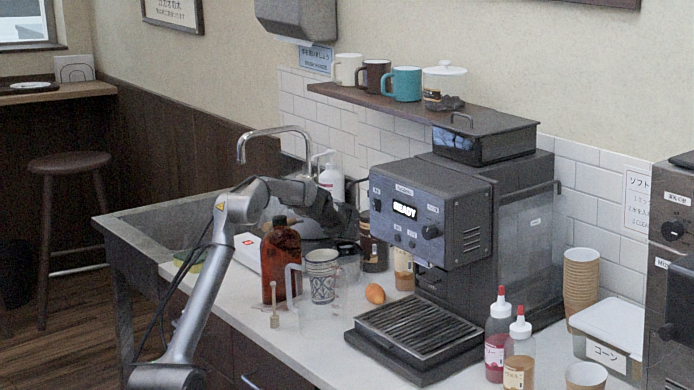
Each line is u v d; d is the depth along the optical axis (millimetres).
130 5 3557
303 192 1836
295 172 2755
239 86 2991
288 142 2781
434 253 1561
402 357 1597
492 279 1646
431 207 1546
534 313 1770
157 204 2523
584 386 1428
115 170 3943
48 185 3439
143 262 2201
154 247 2193
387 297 1938
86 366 3218
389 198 1639
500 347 1561
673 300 1112
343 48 2489
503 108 2032
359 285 1998
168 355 1482
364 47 2411
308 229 2131
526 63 1952
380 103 2042
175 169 3464
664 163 1223
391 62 2173
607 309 1726
